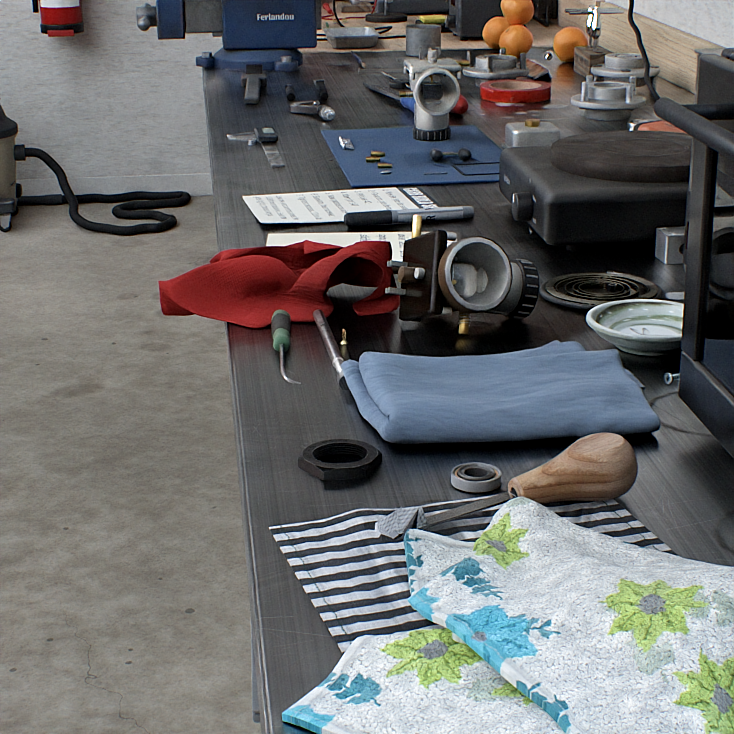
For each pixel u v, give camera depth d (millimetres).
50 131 5524
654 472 941
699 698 642
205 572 2774
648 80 2111
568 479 879
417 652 704
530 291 1212
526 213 1455
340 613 772
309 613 775
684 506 893
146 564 2806
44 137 5529
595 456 882
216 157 1870
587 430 986
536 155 1558
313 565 824
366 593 792
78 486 3145
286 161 1844
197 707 2345
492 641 692
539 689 661
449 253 1161
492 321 1233
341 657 733
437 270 1170
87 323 4195
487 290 1195
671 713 636
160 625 2589
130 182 5611
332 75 2495
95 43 5439
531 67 2477
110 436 3405
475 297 1200
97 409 3566
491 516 880
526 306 1216
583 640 681
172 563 2809
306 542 850
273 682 712
